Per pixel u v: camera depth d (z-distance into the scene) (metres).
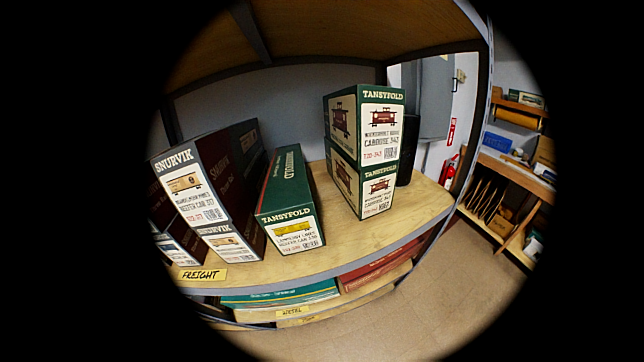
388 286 0.734
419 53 0.295
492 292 0.473
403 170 0.341
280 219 0.160
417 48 0.282
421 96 0.496
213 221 0.113
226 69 0.261
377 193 0.255
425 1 0.091
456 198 0.308
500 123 0.979
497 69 0.754
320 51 0.341
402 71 0.516
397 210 0.295
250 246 0.158
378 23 0.184
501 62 0.664
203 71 0.195
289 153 0.335
